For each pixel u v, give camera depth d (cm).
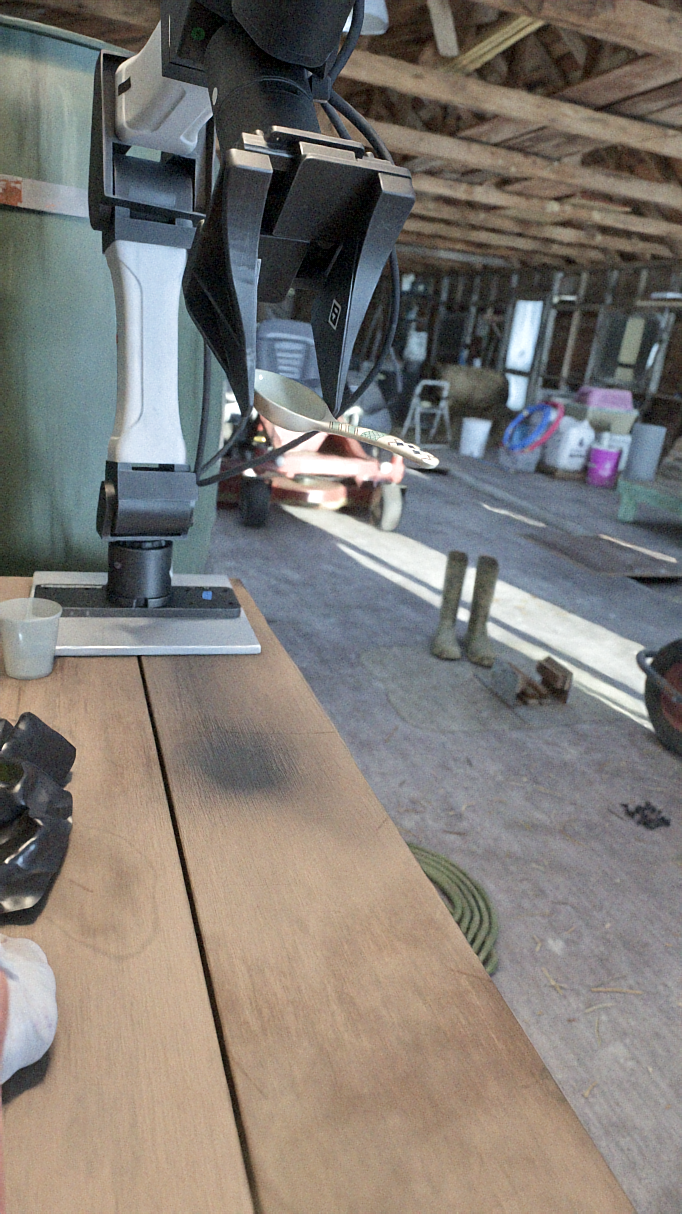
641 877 193.2
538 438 824.0
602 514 640.2
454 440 997.1
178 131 61.5
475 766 234.6
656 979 161.6
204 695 65.1
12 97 81.2
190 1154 29.7
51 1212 27.3
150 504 71.8
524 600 395.2
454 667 303.8
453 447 930.7
